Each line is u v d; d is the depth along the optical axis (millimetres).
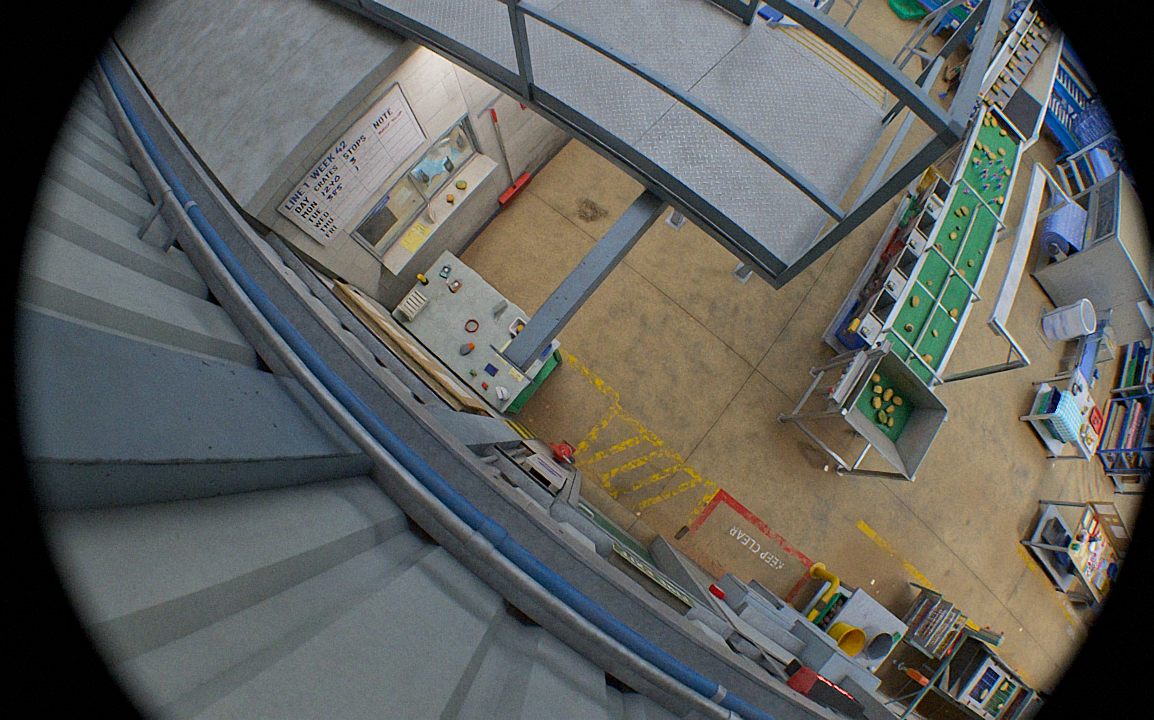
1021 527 4101
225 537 425
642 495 4230
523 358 1854
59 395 247
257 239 1071
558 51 1974
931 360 3559
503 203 4338
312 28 2132
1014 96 4023
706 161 1889
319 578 556
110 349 369
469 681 579
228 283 750
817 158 1899
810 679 1526
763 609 2663
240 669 304
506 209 4604
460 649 612
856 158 1904
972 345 4421
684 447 4289
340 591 569
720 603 2621
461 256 4537
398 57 2146
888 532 4149
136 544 292
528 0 2030
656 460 4273
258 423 585
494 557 689
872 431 3305
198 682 255
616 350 4411
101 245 614
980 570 4046
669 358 4401
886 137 4778
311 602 497
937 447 4265
